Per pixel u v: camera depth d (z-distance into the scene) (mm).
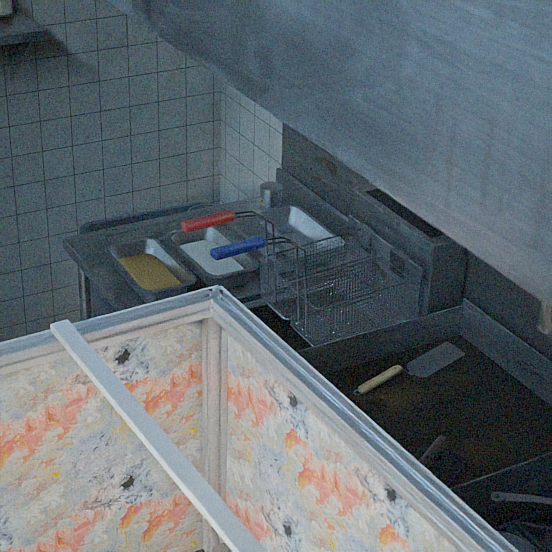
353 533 2215
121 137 4246
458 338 3285
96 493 2540
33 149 4102
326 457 2237
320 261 3652
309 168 3902
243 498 2611
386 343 3182
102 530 2595
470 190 1397
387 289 3374
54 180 4193
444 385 3085
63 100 4076
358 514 2182
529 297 3044
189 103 4318
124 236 3797
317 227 3762
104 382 2126
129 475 2566
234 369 2496
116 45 4081
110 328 2321
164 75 4220
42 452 2418
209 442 2598
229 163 4428
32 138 4083
